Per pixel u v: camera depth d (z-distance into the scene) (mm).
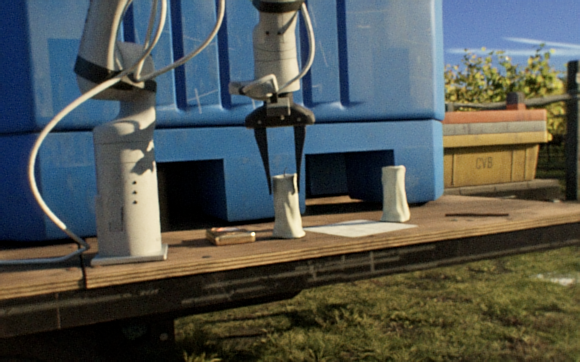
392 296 2648
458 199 1488
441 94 1440
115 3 753
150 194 829
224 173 1142
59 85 1005
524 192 1952
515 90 7092
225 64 1135
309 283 870
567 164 6284
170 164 1704
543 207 1202
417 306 2452
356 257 902
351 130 1256
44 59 993
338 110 1232
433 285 2813
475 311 2322
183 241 995
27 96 989
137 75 801
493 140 1922
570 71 6161
